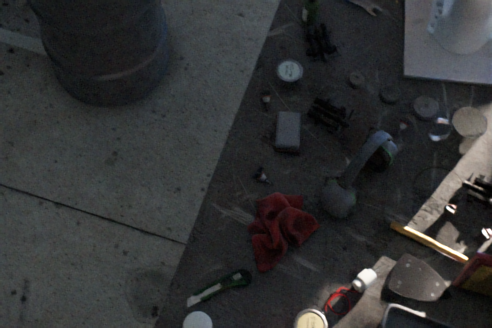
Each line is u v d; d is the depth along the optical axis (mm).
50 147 2983
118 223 2859
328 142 2056
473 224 1963
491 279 1769
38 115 3044
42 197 2891
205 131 3033
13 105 3061
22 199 2885
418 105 2095
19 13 3257
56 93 3090
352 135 2067
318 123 2080
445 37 2154
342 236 1939
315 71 2153
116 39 2692
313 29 2216
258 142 2050
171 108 3075
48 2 2516
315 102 2091
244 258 1906
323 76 2147
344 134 2068
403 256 1911
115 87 2953
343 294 1873
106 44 2698
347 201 1871
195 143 3008
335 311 1854
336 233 1942
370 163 2011
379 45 2198
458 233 1951
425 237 1922
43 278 2753
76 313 2701
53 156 2967
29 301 2715
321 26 2199
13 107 3057
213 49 3204
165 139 3013
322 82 2138
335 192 1874
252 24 3265
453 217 1970
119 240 2824
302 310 1853
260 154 2034
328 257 1914
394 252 1924
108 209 2877
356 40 2203
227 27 3255
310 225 1901
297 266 1901
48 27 2682
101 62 2790
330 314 1850
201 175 2949
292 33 2208
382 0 2268
